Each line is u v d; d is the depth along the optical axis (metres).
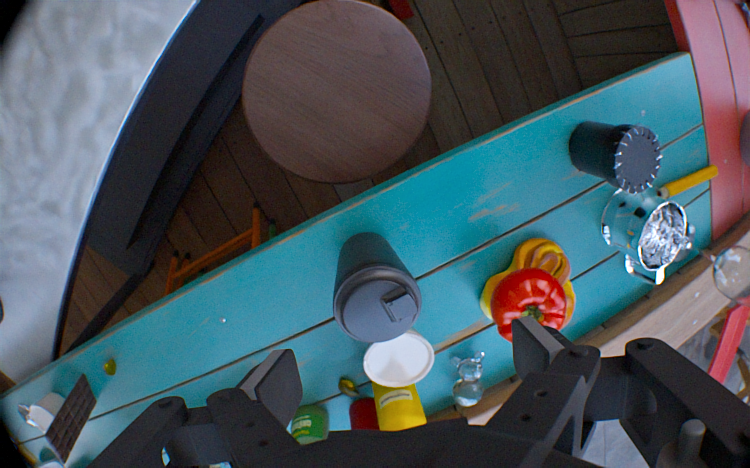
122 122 0.457
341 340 0.518
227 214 1.378
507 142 0.453
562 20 1.255
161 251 1.384
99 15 0.391
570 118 0.453
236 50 0.996
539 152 0.464
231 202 1.365
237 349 0.501
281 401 0.117
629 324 0.548
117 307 1.055
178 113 0.999
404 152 0.652
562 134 0.459
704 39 0.432
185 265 1.330
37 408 0.428
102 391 0.500
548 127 0.453
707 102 0.473
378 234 0.471
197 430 0.088
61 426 0.381
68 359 0.471
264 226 1.416
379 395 0.497
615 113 0.459
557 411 0.059
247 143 1.300
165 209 1.187
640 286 0.576
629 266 0.549
